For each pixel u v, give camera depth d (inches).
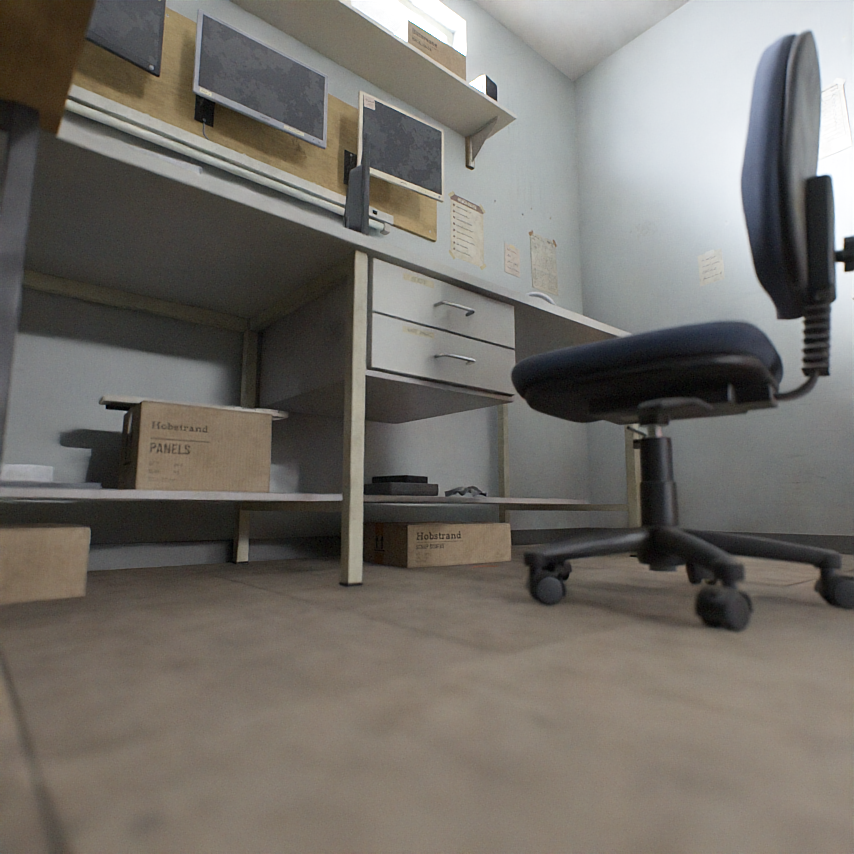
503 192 108.73
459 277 57.35
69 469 58.06
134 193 41.68
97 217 45.14
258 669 22.87
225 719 17.58
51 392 57.77
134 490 44.24
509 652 25.68
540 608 36.91
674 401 32.68
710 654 25.36
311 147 80.60
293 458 74.34
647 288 110.42
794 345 89.74
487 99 93.64
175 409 50.06
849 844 11.01
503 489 95.24
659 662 24.04
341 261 52.85
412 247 91.98
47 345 57.99
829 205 36.09
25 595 38.85
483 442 97.72
